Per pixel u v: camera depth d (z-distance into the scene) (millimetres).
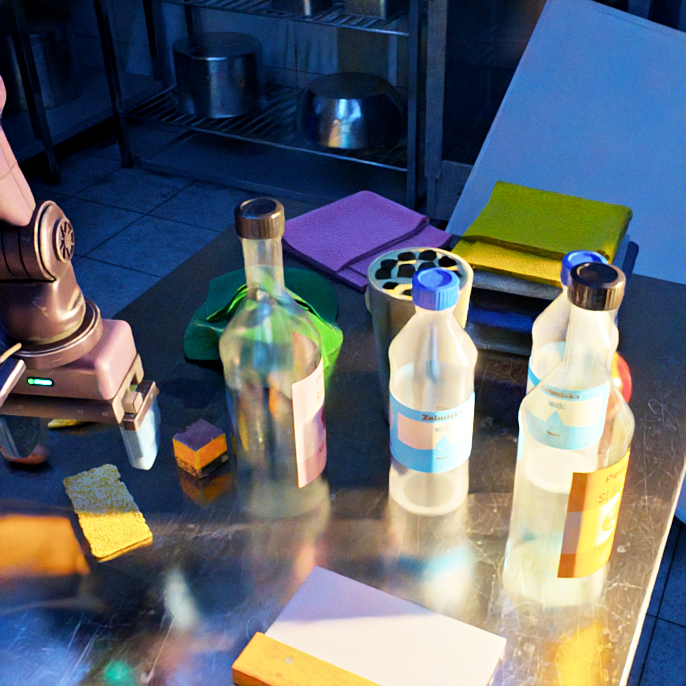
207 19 3380
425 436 691
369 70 3213
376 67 3195
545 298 882
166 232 2827
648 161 1770
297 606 658
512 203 984
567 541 624
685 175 1703
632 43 1832
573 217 958
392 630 642
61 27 3163
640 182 1779
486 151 2119
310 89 2932
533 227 941
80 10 3600
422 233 1121
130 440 659
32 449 703
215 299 956
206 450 765
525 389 880
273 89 3417
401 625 646
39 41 3115
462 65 2694
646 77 1797
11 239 557
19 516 735
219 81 3015
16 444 680
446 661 622
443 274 657
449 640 636
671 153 1732
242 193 3059
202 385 881
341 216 1142
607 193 1837
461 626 646
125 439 660
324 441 727
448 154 2745
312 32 3229
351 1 2665
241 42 3109
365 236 1104
